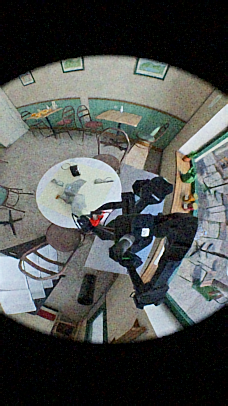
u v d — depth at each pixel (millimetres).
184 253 110
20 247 553
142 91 574
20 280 377
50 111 1008
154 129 1203
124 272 499
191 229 100
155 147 1638
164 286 124
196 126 582
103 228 215
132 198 172
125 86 554
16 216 1132
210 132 477
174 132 1074
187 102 482
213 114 305
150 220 90
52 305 676
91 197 551
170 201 845
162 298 117
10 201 1191
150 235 87
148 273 555
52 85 546
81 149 1572
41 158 1477
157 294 124
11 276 349
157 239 746
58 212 512
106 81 510
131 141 1734
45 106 1028
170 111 738
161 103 669
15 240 1013
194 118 602
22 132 1682
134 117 956
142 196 297
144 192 297
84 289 641
